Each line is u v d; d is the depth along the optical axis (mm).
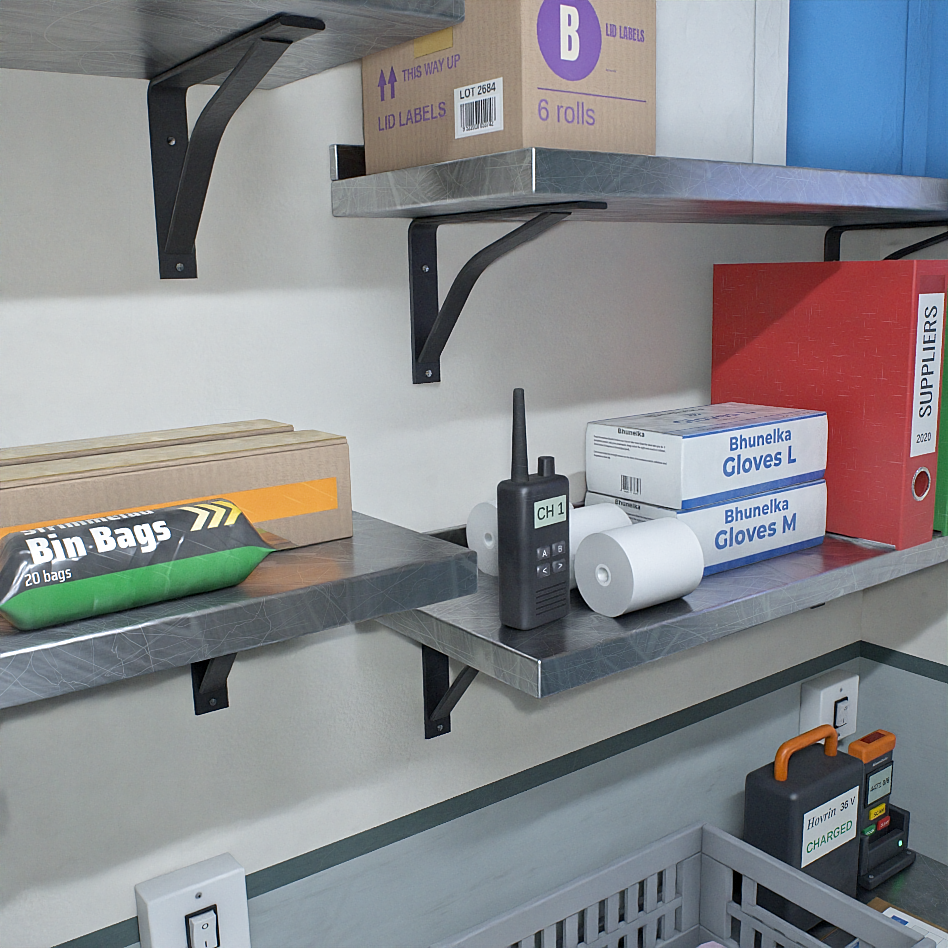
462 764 1061
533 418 1052
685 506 893
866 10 921
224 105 699
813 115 943
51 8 562
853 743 1358
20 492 588
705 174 765
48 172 744
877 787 1368
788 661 1379
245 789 914
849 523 1034
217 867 884
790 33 939
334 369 908
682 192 754
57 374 769
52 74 736
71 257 763
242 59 648
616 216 974
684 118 817
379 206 821
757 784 1239
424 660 1004
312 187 871
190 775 880
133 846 858
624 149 748
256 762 917
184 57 700
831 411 1034
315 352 895
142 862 865
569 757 1154
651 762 1239
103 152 765
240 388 858
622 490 942
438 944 989
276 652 913
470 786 1072
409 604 660
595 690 1163
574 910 1086
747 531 950
